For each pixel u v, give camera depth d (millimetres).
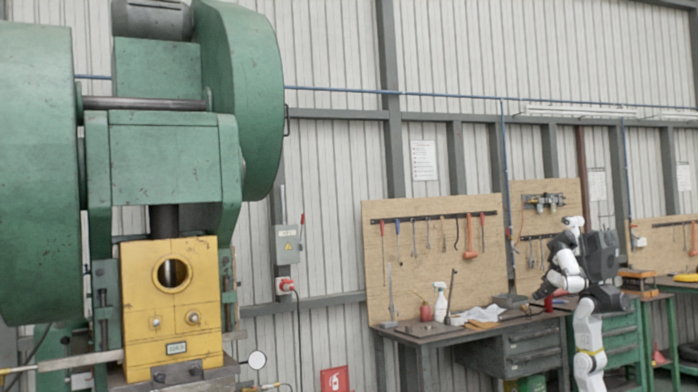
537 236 4304
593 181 4813
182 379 1620
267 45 1946
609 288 3159
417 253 3728
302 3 3642
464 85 4228
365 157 3806
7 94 1223
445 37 4170
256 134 1909
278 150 1975
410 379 3726
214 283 1683
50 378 2351
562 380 3586
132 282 1578
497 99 4183
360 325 3706
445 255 3893
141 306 1585
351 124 3755
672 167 5174
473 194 4201
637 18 5234
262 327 3383
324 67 3687
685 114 4689
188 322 1634
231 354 3288
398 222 3660
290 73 3572
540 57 4615
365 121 3806
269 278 3441
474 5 4320
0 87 1224
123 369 1715
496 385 4187
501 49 4422
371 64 3856
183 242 1649
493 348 3447
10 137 1201
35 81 1264
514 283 4333
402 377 3760
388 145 3806
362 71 3819
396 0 3986
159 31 2288
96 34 3058
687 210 5403
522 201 4255
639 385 4041
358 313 3709
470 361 3662
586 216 4667
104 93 3059
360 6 3843
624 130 4824
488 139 4302
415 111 3886
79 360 1608
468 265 3980
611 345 3909
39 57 1306
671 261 5049
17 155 1203
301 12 3634
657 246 4971
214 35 2070
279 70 1929
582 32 4870
